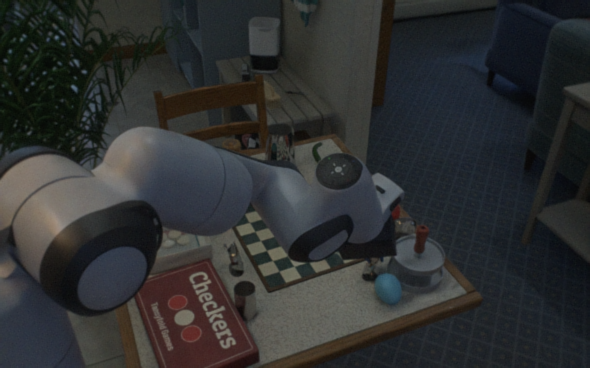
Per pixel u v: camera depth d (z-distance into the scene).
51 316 0.560
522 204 2.806
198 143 0.631
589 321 2.203
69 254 0.480
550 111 2.715
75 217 0.504
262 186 0.873
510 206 2.791
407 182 2.941
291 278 1.325
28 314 0.532
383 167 3.051
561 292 2.326
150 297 1.227
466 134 3.352
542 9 3.453
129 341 1.175
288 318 1.234
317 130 2.985
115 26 4.004
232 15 2.990
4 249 0.543
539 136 2.856
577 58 2.454
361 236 0.918
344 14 2.395
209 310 1.201
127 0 3.937
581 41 2.423
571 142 2.650
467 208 2.772
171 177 0.578
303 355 1.155
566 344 2.111
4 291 0.521
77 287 0.486
